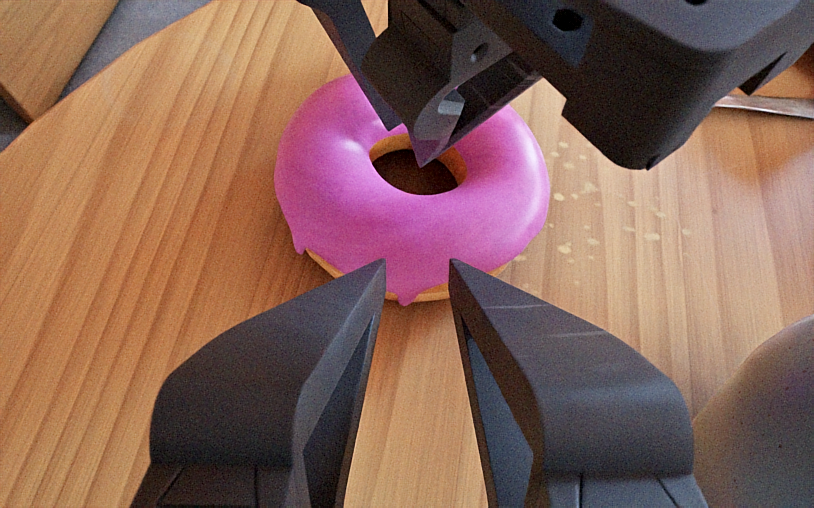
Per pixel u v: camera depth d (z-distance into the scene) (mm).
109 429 178
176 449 71
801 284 232
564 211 236
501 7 80
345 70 258
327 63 259
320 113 197
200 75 248
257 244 213
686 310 221
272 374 76
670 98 64
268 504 66
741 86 83
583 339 87
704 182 252
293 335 90
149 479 69
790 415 123
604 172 248
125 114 234
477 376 117
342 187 185
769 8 58
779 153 265
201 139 232
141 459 175
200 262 207
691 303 222
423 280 182
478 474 184
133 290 200
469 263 182
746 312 223
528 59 81
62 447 174
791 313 225
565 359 80
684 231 237
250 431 70
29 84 1006
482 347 105
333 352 90
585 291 220
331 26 148
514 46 83
